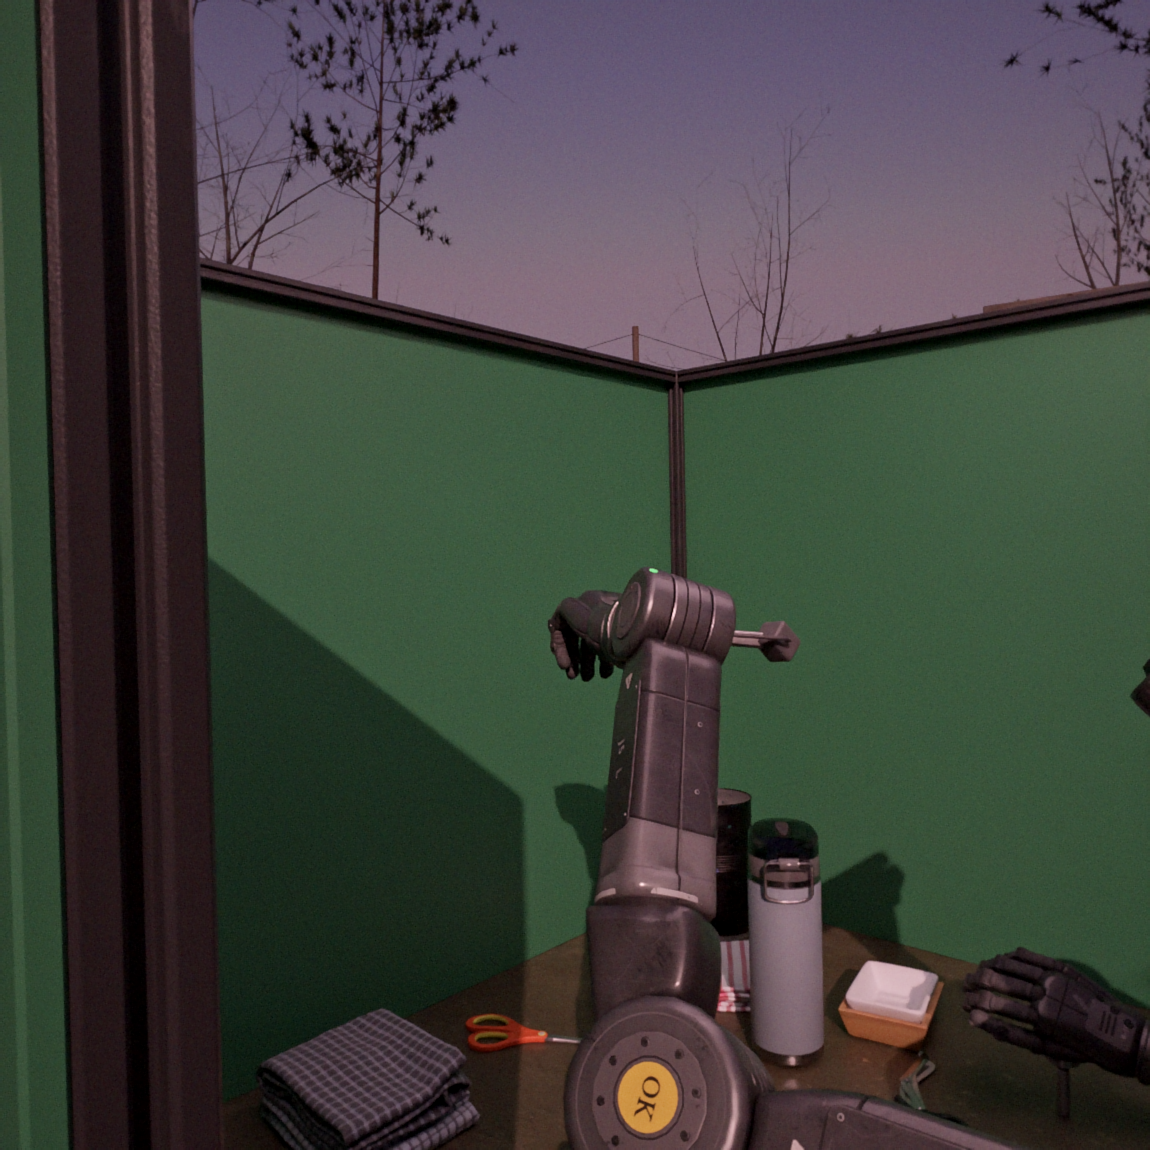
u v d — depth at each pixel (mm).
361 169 28716
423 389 1165
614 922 513
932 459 1276
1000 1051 1034
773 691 1452
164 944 127
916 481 1292
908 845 1313
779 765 1448
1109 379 1130
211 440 957
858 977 1113
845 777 1374
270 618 1006
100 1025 119
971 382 1239
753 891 1020
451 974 1194
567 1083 465
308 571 1041
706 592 644
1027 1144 870
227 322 971
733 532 1493
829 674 1387
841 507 1368
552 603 1338
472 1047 1059
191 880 128
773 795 1456
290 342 1026
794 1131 422
